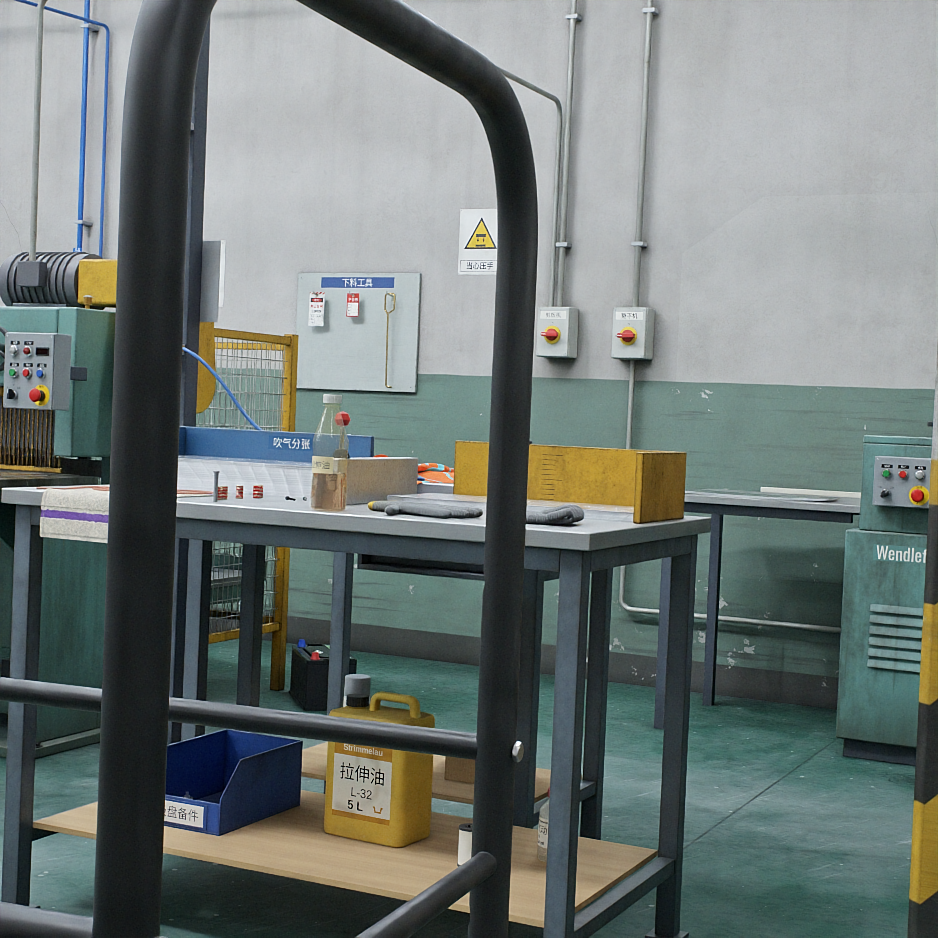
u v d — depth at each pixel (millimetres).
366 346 6738
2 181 7635
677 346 6143
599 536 2617
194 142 3654
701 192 6095
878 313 5803
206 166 7111
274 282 6958
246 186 7018
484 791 1136
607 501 3147
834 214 5871
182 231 687
